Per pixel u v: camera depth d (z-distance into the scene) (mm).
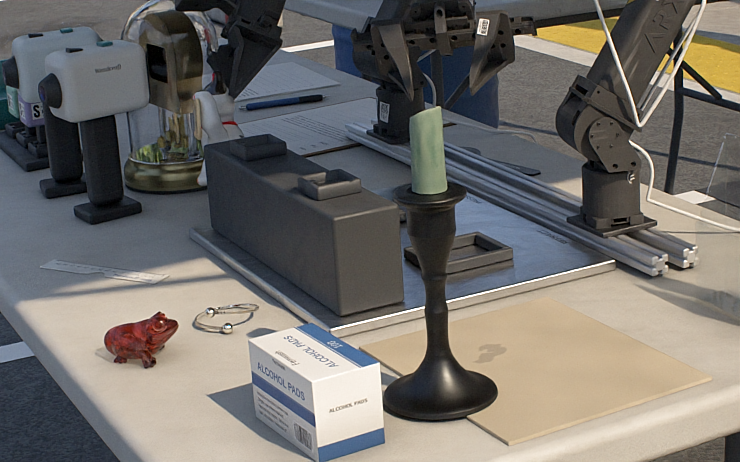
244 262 1638
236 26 1805
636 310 1464
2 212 1923
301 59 2693
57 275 1676
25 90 1910
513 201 1759
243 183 1632
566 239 1639
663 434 1249
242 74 1820
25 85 1907
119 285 1631
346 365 1207
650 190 1648
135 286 1625
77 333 1504
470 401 1268
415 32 1461
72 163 1973
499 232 1676
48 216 1892
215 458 1223
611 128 1561
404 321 1475
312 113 2289
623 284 1533
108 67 1798
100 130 1833
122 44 1823
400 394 1288
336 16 3204
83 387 1389
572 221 1642
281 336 1274
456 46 1466
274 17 1793
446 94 4295
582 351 1371
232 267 1655
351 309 1469
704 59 5941
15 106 2160
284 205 1538
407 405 1271
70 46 1912
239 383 1363
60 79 1783
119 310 1559
